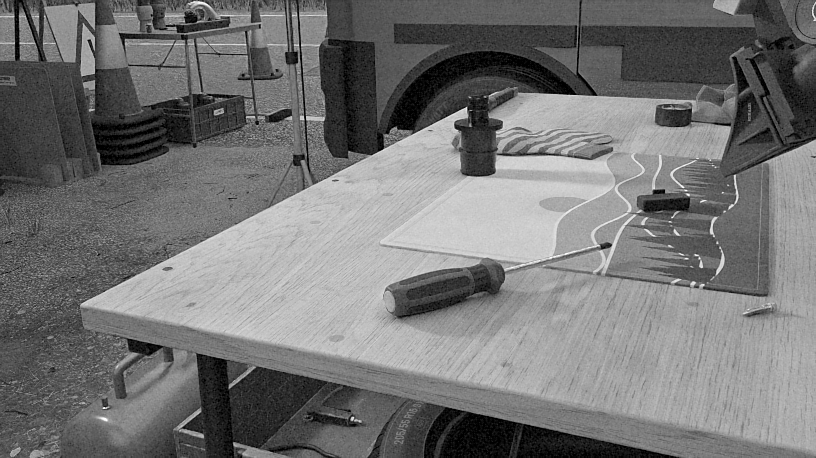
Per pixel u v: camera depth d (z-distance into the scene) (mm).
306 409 1960
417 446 1113
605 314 603
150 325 617
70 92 4063
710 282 651
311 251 749
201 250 759
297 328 592
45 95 3934
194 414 1575
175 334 609
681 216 816
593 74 2577
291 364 569
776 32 707
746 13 711
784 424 457
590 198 885
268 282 679
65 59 5302
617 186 928
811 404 477
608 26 2499
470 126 959
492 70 2787
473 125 964
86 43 5496
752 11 716
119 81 4481
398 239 769
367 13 2875
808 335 562
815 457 432
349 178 999
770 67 691
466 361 537
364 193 933
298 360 565
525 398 497
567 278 672
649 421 467
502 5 2628
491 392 506
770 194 891
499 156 1082
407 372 529
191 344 605
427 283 604
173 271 709
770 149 712
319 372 561
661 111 1255
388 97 2929
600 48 2542
